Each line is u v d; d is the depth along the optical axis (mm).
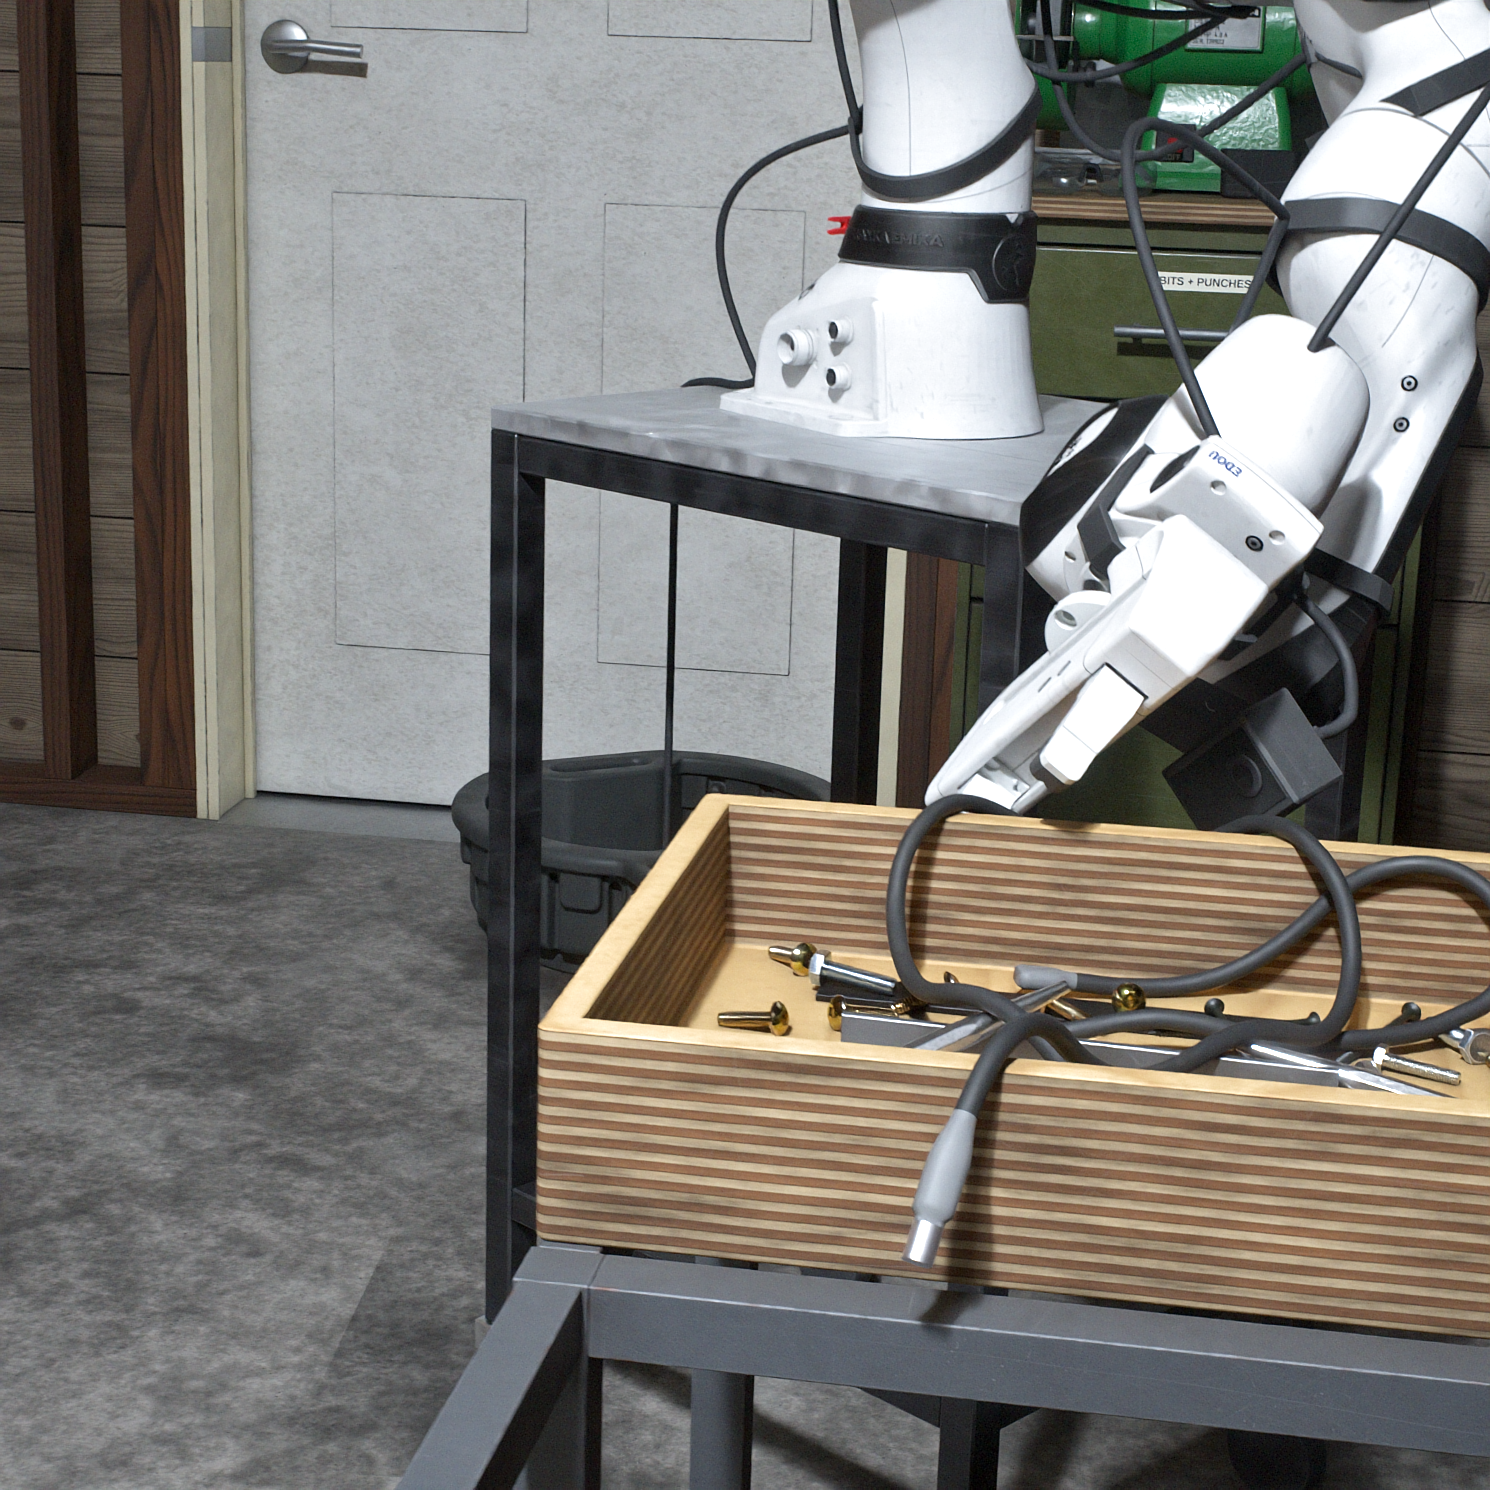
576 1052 873
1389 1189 836
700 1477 1232
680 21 3273
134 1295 2207
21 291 3487
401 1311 2194
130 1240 2306
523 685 1850
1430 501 1355
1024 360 1749
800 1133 866
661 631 3464
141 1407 2030
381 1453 1975
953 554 1548
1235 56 2778
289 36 3353
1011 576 1518
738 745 3486
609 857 2884
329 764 3592
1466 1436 821
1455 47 1399
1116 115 3096
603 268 3366
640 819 3233
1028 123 1709
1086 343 2698
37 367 3414
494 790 1877
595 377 3402
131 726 3609
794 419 1761
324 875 3309
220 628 3472
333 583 3529
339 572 3521
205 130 3301
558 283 3381
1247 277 2654
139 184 3333
